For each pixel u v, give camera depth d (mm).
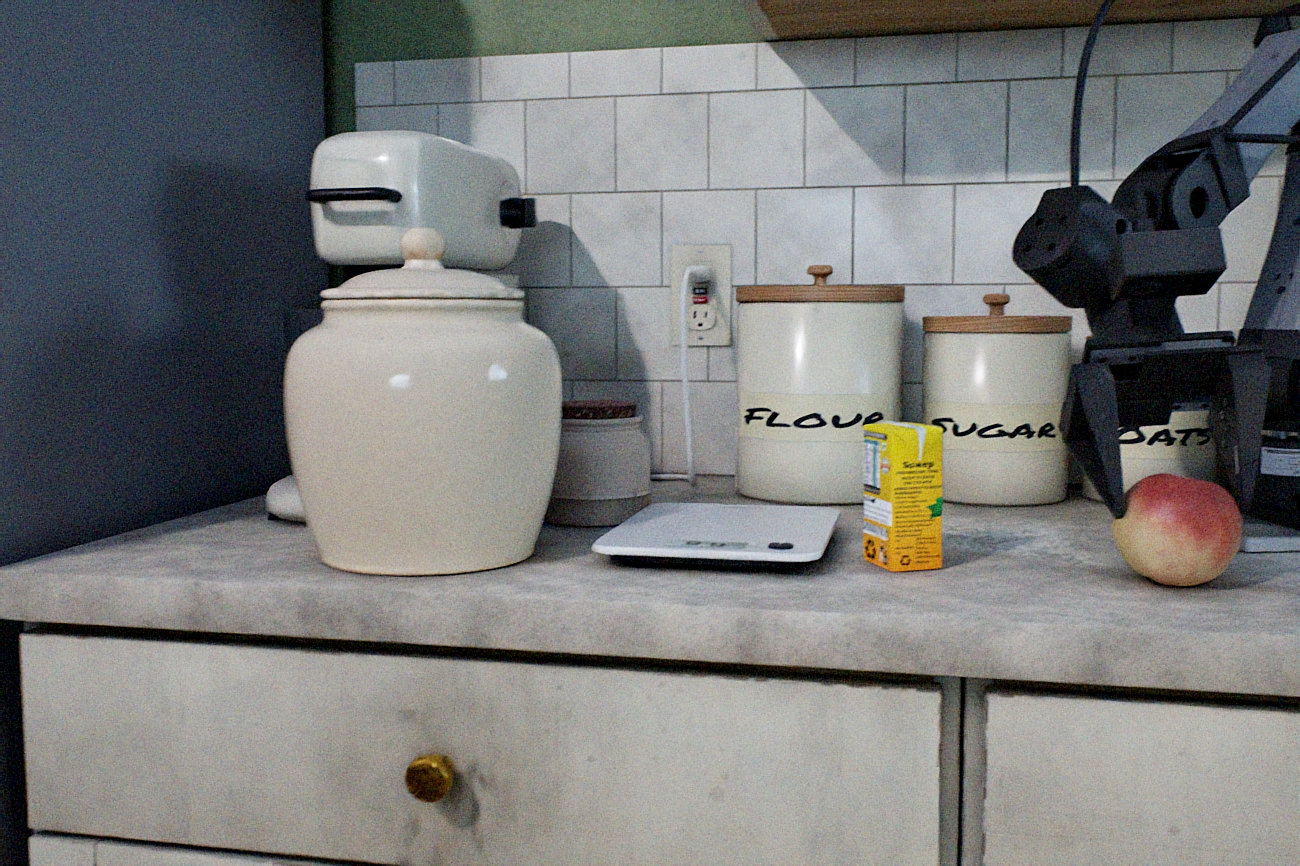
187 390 1225
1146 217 879
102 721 937
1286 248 1063
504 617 844
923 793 805
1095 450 898
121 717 933
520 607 841
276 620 882
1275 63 1018
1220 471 1329
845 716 812
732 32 1409
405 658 878
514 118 1466
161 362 1183
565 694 853
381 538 890
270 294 1374
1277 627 752
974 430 1214
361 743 891
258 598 884
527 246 1476
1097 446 867
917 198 1373
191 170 1225
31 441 1015
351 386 870
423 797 850
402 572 899
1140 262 849
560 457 1107
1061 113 1333
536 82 1457
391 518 883
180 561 960
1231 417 869
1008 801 793
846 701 811
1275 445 1056
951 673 782
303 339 914
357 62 1511
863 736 810
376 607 864
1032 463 1210
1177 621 767
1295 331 1032
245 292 1324
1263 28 1066
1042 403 1208
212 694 914
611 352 1465
